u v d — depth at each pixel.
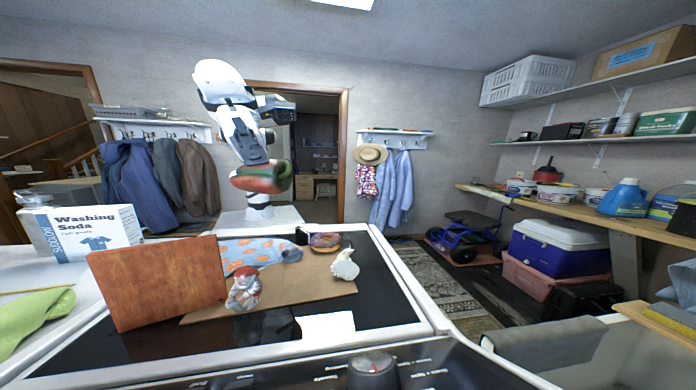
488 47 1.360
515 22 1.100
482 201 2.221
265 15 1.099
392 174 1.719
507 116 1.942
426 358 0.251
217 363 0.267
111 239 0.545
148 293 0.307
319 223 2.629
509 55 1.459
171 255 0.307
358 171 1.787
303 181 3.722
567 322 0.431
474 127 1.916
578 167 1.449
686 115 0.898
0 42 1.188
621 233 0.951
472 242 1.838
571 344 0.422
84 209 0.520
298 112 3.816
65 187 1.569
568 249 1.126
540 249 1.268
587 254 1.167
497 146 2.030
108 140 1.424
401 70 1.636
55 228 0.497
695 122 0.906
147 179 1.315
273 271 0.469
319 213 3.055
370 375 0.194
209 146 1.563
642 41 1.011
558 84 1.463
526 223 1.372
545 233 1.249
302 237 0.625
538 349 0.402
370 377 0.193
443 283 1.466
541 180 1.559
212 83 0.277
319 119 3.942
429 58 1.538
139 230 0.604
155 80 1.374
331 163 4.267
